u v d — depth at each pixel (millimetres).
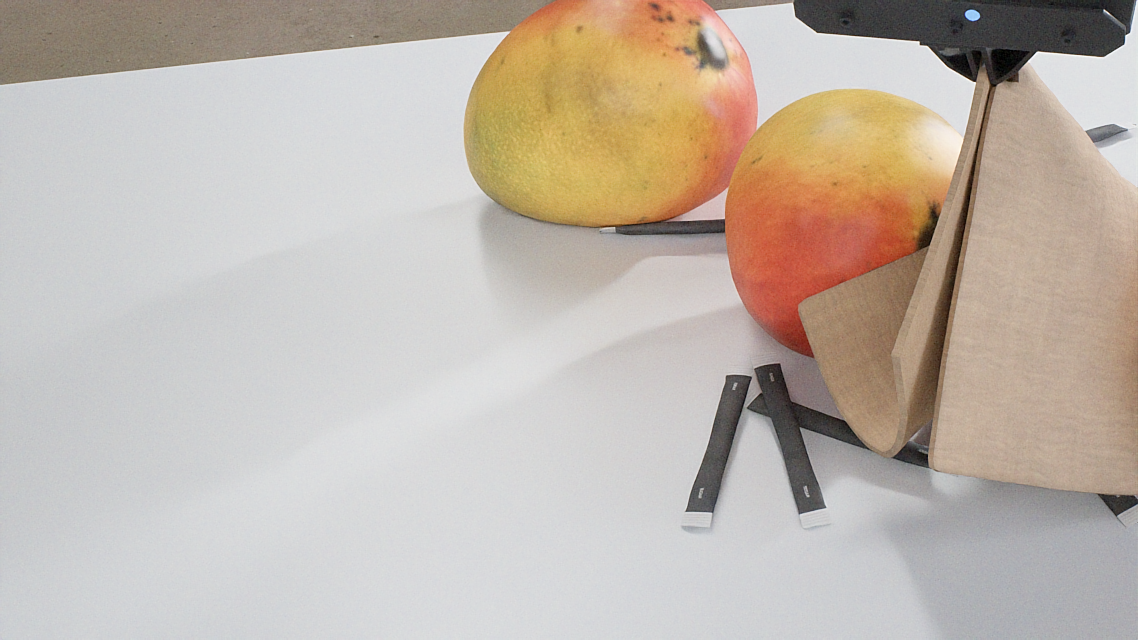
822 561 927
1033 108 866
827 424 996
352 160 1239
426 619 912
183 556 956
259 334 1097
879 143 985
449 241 1160
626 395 1035
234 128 1279
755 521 952
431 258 1147
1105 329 901
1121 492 902
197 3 3409
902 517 948
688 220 1162
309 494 987
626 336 1076
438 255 1149
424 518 968
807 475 964
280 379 1063
